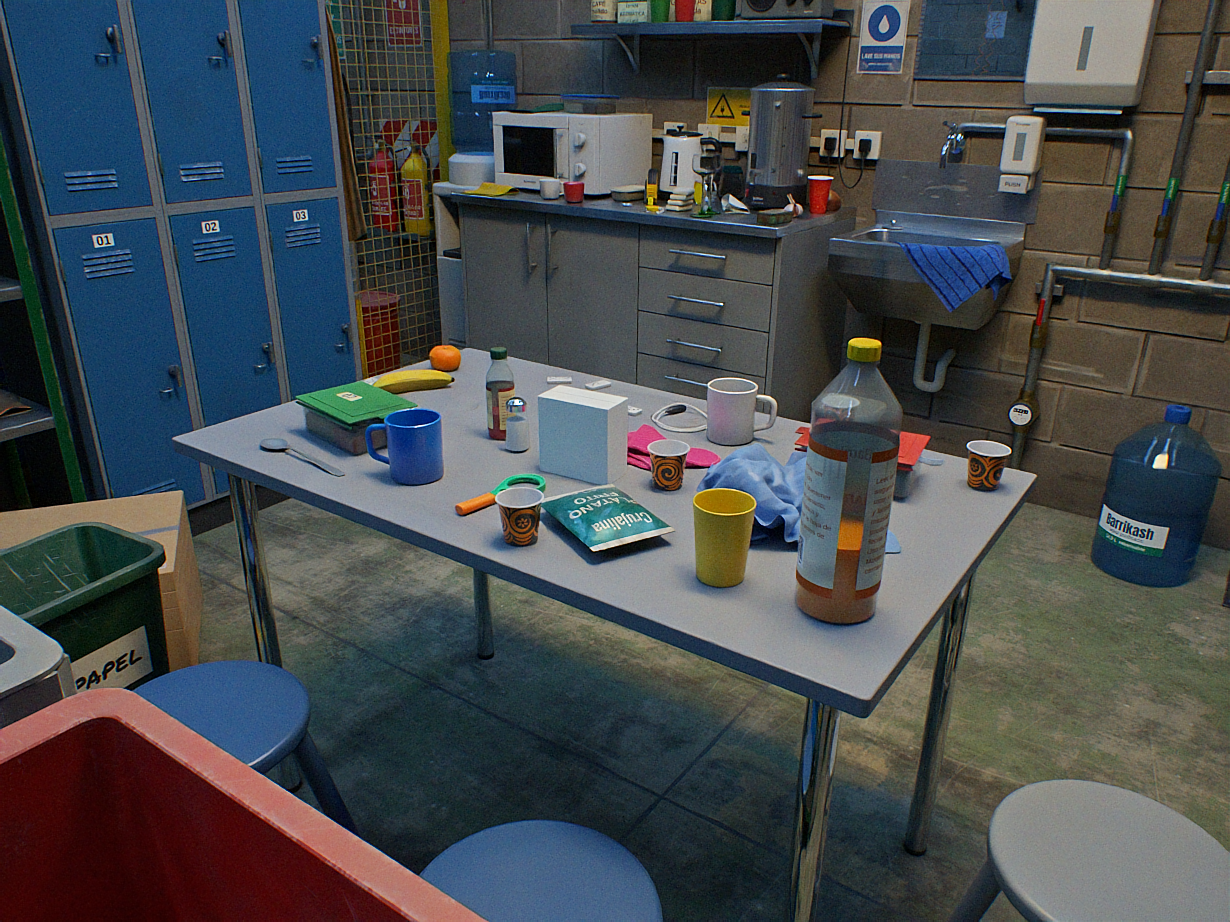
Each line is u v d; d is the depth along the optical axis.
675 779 1.872
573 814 1.781
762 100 2.886
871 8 2.917
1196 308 2.677
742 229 2.748
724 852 1.699
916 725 2.041
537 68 3.695
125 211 2.407
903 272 2.742
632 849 1.702
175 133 2.464
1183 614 2.484
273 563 2.670
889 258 2.751
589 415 1.348
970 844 1.725
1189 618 2.466
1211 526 2.834
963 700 2.126
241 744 1.278
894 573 1.146
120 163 2.368
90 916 0.458
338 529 2.874
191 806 0.415
